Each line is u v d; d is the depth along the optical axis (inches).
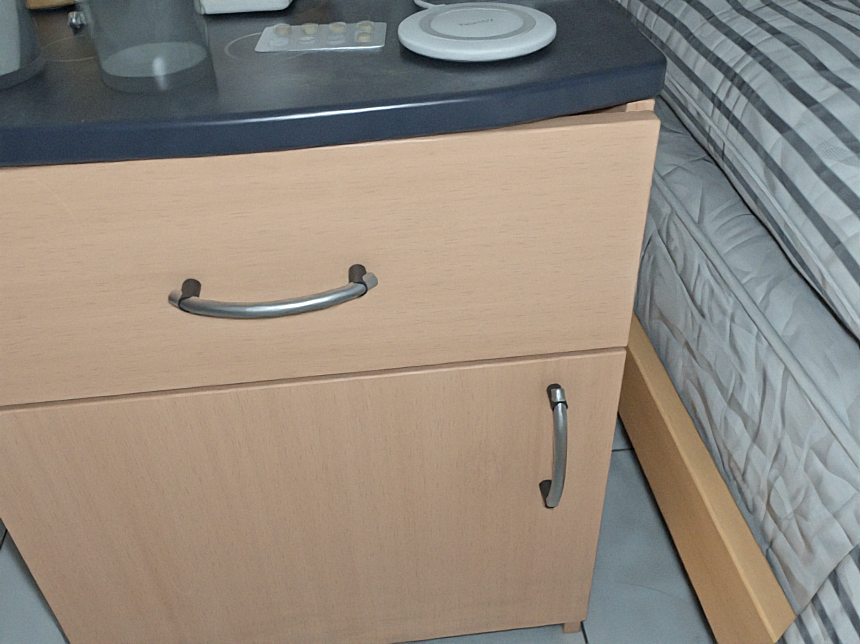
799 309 19.97
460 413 21.47
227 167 16.53
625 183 17.75
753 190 20.86
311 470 22.18
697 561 23.06
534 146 16.98
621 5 30.53
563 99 16.45
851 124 18.04
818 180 17.68
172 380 19.75
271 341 19.35
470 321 19.62
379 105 15.64
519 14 18.45
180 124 15.34
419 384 20.69
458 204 17.62
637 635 29.78
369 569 25.14
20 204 16.53
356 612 26.46
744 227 23.02
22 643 30.42
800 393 18.77
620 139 17.09
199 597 25.08
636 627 30.04
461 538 24.69
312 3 21.26
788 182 18.88
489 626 27.79
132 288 18.04
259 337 19.24
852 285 16.05
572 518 24.68
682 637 29.65
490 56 16.79
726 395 22.40
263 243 17.70
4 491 21.42
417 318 19.40
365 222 17.65
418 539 24.50
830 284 16.69
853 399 17.55
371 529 23.98
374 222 17.67
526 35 17.30
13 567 33.22
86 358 19.07
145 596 24.77
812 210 17.74
